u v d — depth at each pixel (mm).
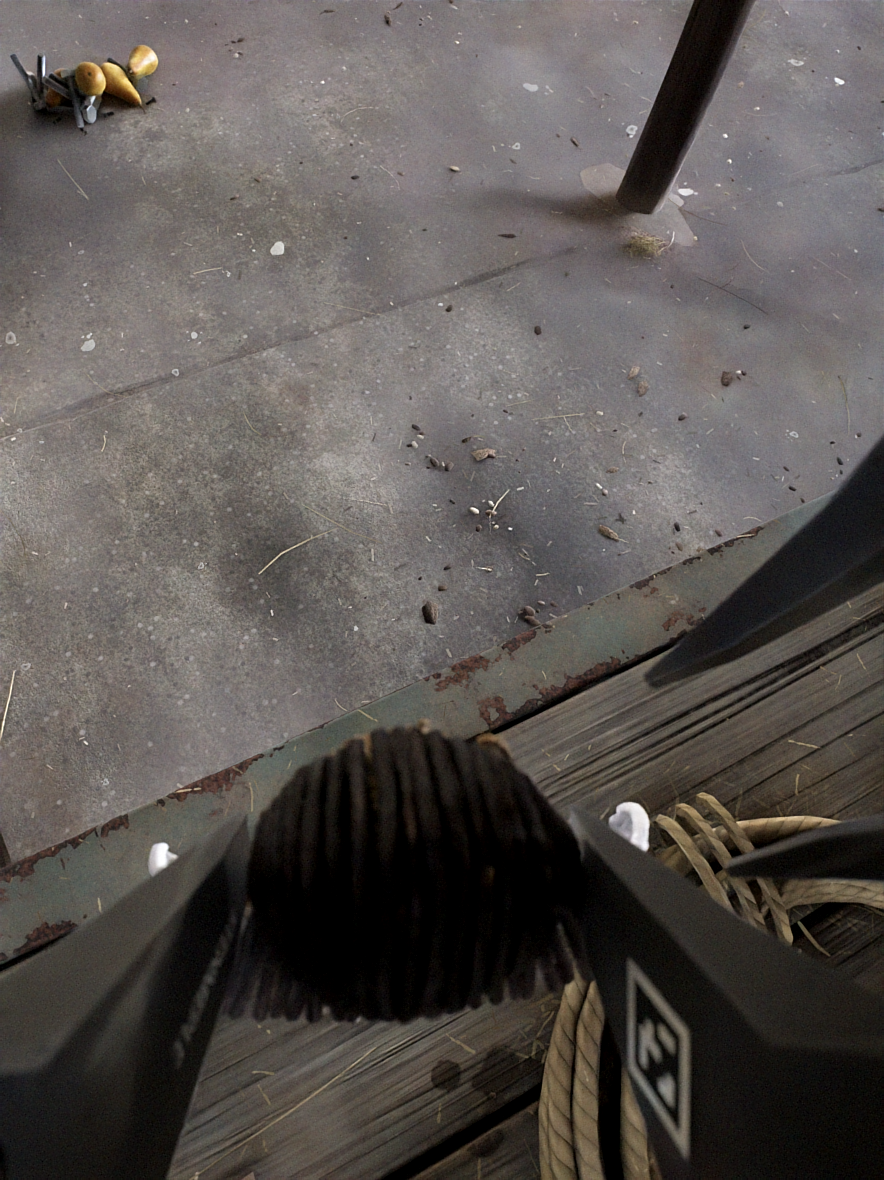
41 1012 70
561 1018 393
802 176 2131
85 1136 70
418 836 92
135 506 1534
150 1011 83
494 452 1654
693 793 472
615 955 100
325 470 1604
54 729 1342
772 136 2195
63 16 2166
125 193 1887
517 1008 416
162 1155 86
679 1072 82
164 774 1327
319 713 1394
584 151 2092
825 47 2417
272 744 1364
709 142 2157
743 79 2301
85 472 1556
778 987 74
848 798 479
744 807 471
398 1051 403
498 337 1790
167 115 2019
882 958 440
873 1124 53
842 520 112
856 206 2099
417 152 2033
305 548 1526
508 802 99
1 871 422
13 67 2057
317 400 1675
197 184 1919
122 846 433
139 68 2004
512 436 1678
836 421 1773
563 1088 377
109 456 1576
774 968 77
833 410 1786
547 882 99
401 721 476
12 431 1587
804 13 2492
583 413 1714
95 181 1897
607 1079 393
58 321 1708
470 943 95
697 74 1659
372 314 1793
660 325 1848
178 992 90
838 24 2483
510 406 1711
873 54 2427
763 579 118
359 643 1455
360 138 2039
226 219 1876
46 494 1528
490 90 2170
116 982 75
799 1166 62
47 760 1320
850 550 111
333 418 1659
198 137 1992
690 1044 80
